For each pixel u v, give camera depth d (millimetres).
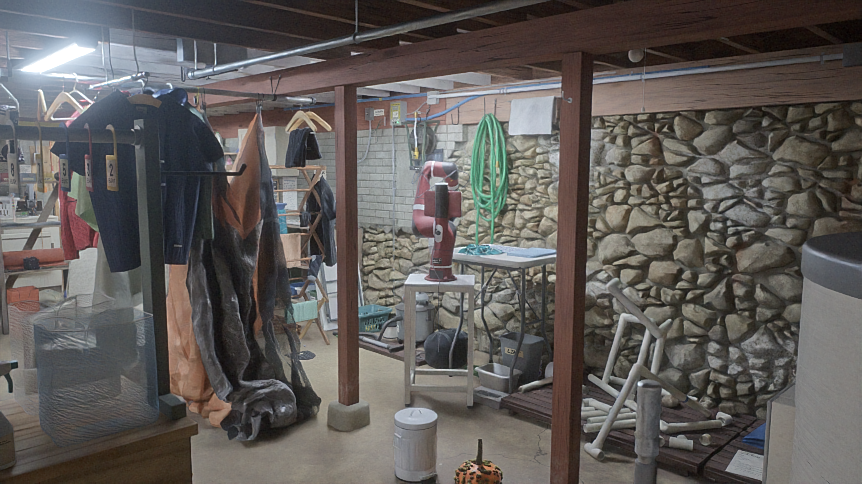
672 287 4090
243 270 3623
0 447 1324
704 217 3878
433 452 3044
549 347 4426
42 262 6069
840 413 528
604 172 4359
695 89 3843
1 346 5260
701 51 3855
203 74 3147
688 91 3874
